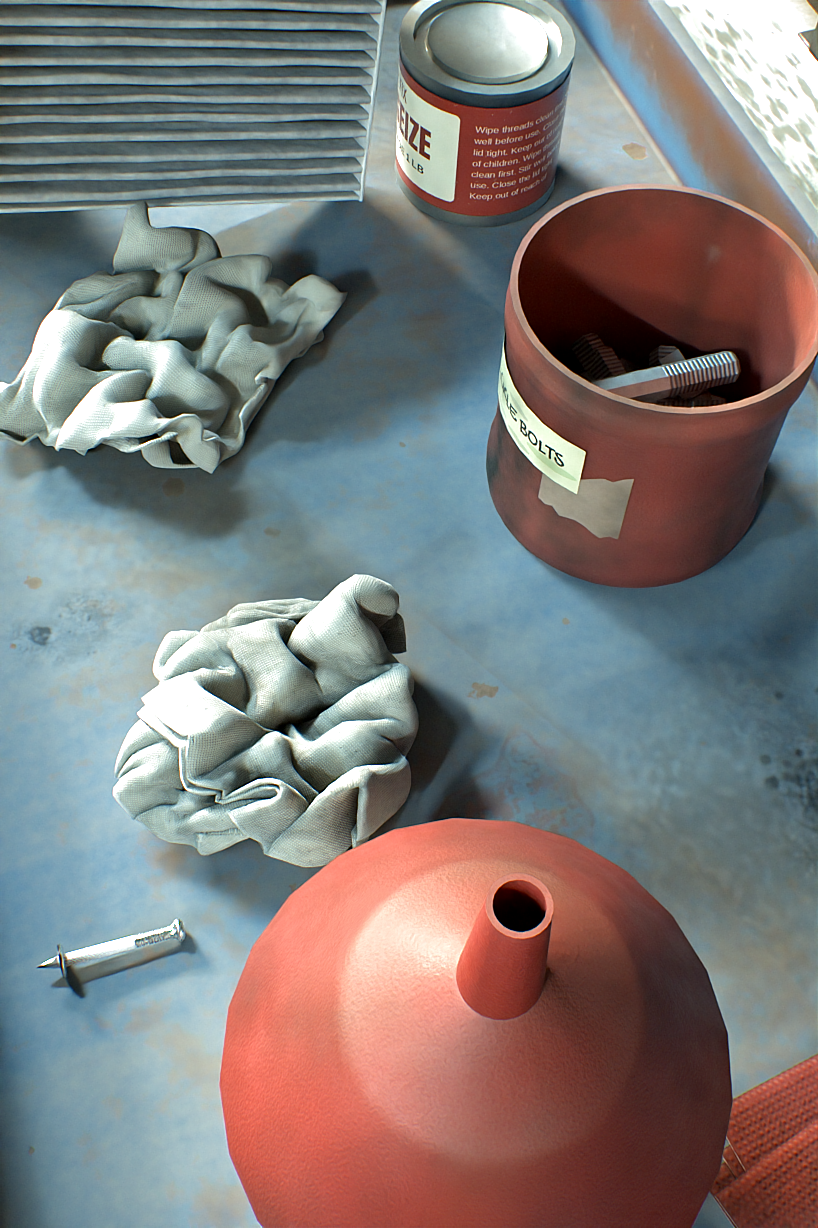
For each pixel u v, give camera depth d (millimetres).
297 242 735
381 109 797
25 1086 499
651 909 435
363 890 410
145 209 675
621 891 428
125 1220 477
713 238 608
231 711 522
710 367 610
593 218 601
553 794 571
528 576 629
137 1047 508
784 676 608
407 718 543
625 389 599
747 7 1104
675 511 583
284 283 693
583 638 613
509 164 715
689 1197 396
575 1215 369
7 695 582
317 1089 377
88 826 553
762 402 535
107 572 618
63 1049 506
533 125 701
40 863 544
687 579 632
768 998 530
